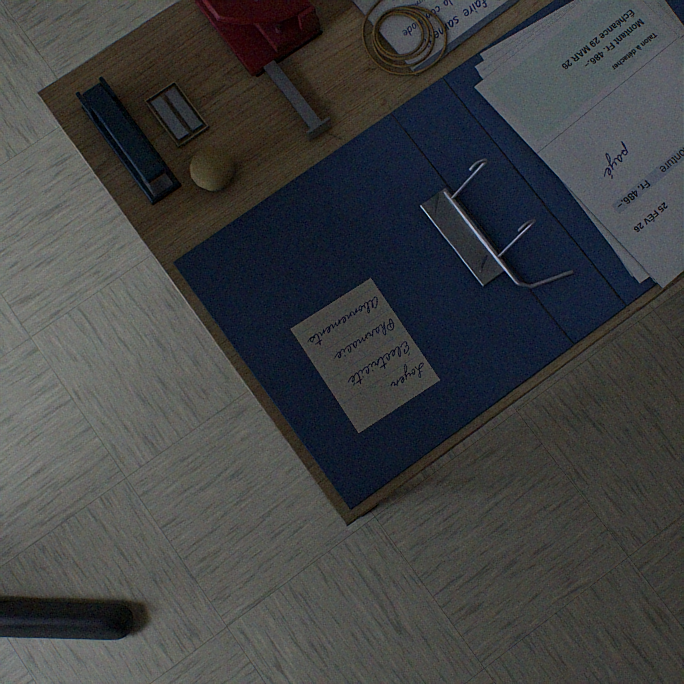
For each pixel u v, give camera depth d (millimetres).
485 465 1845
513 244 1127
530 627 1787
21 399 1875
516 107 1185
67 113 1194
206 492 1838
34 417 1868
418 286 1146
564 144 1176
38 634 1762
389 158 1177
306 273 1150
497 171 1173
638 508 1827
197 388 1877
